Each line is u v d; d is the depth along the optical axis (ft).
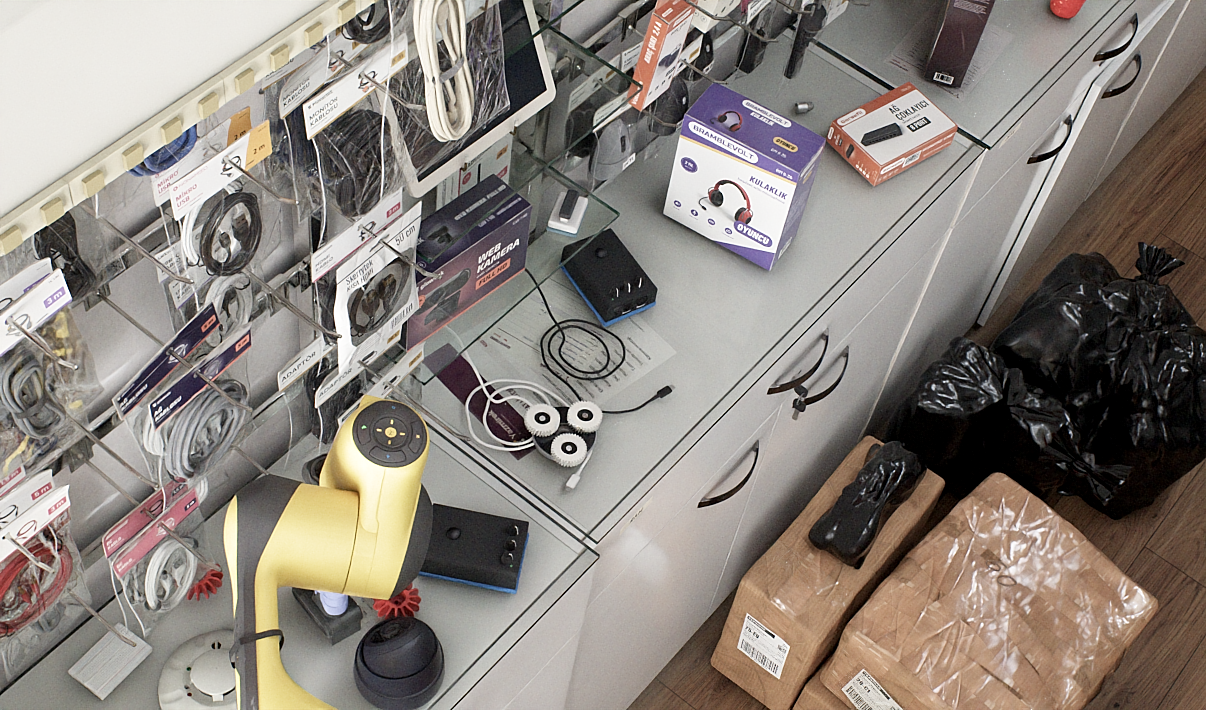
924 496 9.941
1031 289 12.510
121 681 6.477
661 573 8.520
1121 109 11.612
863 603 10.030
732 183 7.791
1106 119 11.219
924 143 8.497
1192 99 13.954
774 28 9.363
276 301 6.449
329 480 5.277
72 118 1.692
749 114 7.694
